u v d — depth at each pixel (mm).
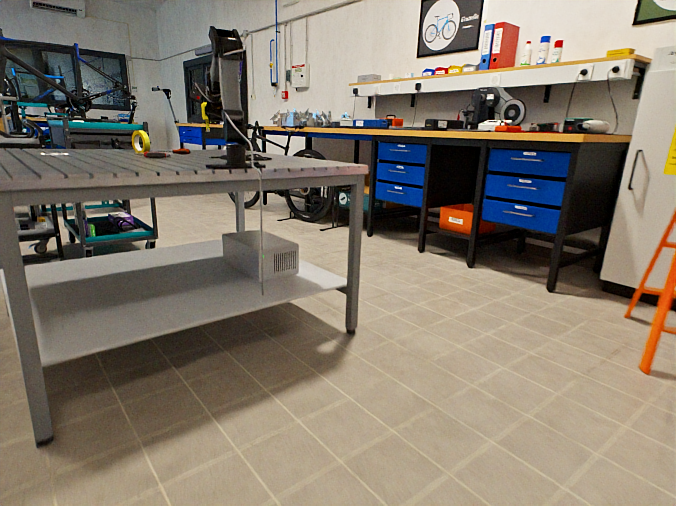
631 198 2350
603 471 1195
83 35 8208
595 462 1226
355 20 4447
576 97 2934
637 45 2638
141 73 8945
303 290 1789
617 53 2568
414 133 3093
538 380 1617
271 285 1834
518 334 1982
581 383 1610
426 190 3123
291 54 5410
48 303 1586
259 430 1299
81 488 1084
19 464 1155
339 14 4621
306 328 1967
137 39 8762
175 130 9046
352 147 4777
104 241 2722
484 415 1404
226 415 1361
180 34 8042
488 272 2858
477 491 1109
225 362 1663
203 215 4362
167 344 1786
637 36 2632
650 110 2231
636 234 2357
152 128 9317
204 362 1659
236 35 1397
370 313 2152
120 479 1112
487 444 1275
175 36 8243
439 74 3481
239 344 1803
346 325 1932
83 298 1639
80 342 1315
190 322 1467
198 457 1188
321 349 1784
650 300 2398
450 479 1143
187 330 1912
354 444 1254
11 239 1056
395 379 1587
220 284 1826
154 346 1768
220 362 1662
